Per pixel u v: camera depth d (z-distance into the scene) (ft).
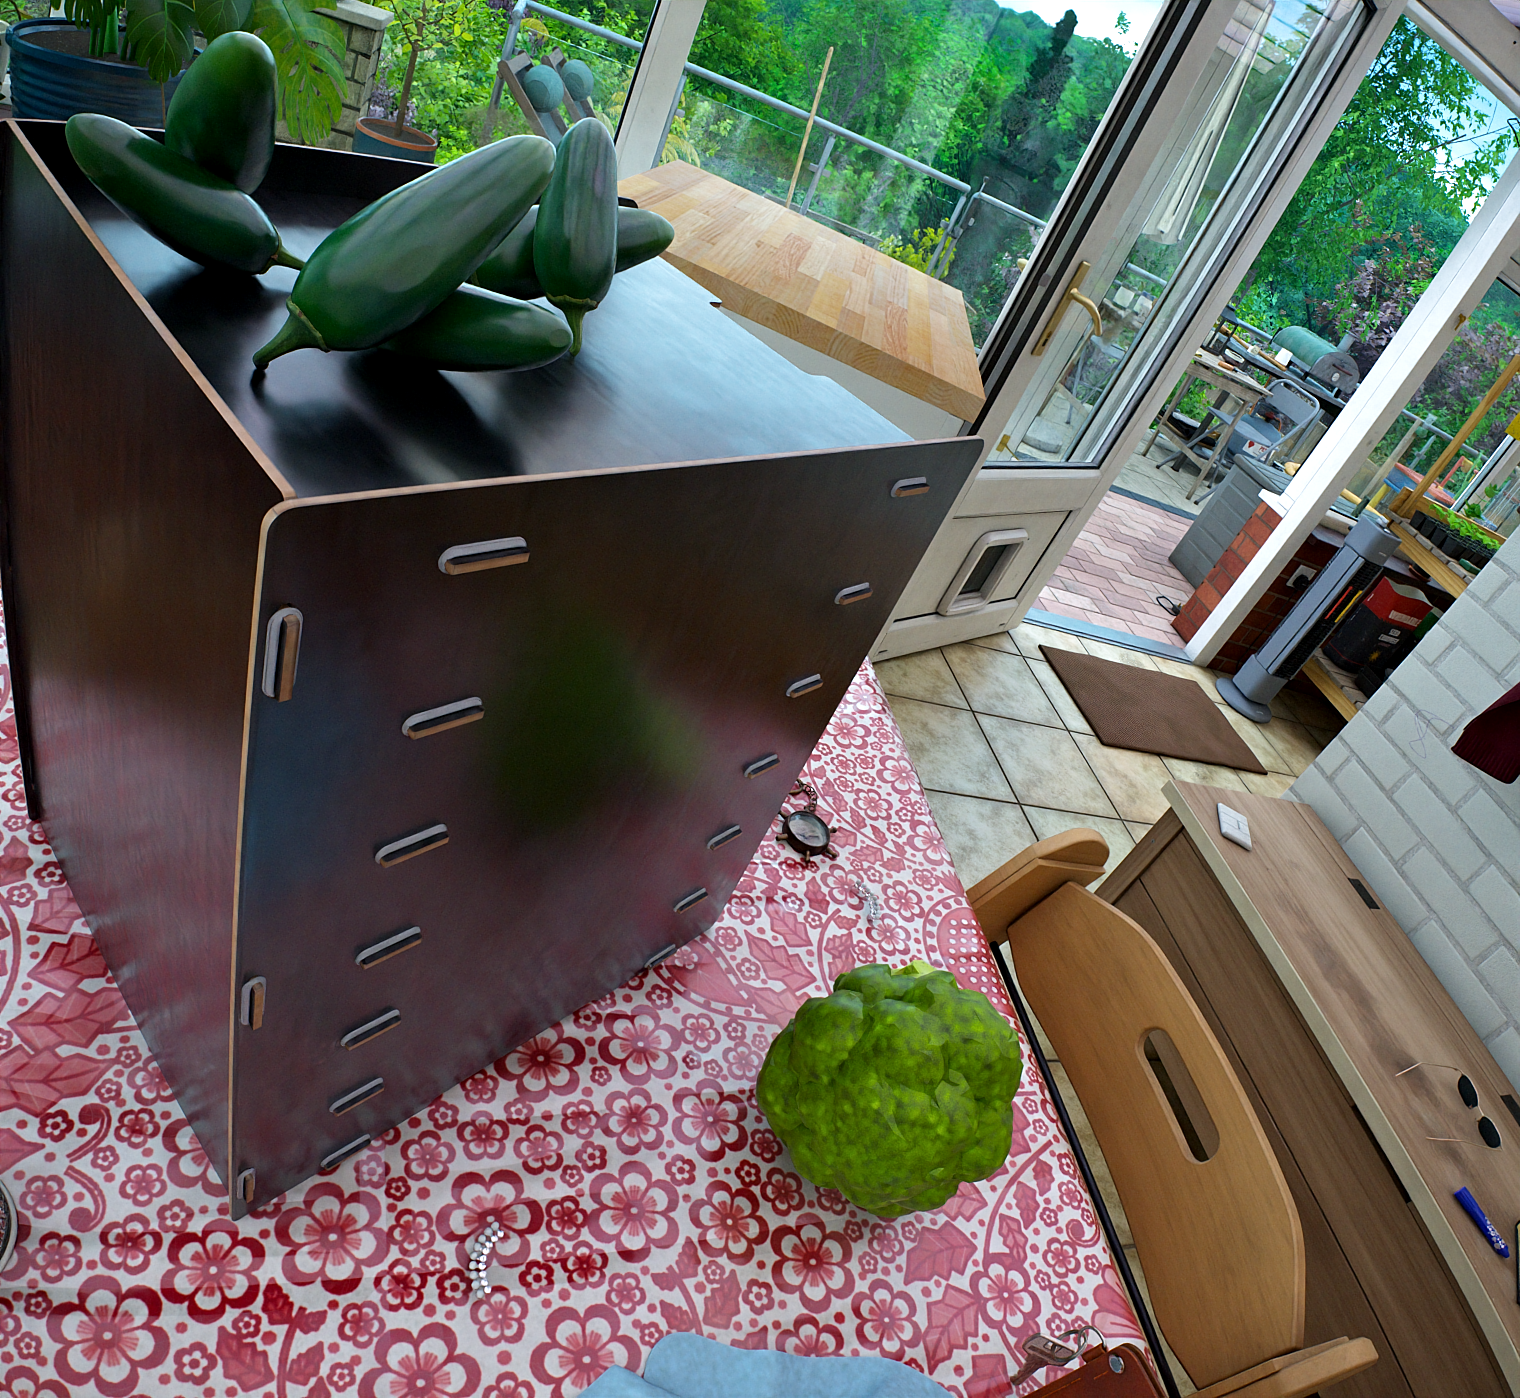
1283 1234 1.941
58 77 4.343
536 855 1.229
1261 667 10.461
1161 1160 2.264
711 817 1.620
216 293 0.953
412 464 0.846
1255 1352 1.834
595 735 1.135
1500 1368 3.233
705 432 1.170
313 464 0.784
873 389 4.324
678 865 1.658
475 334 0.934
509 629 0.883
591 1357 1.338
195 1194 1.285
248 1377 1.135
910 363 4.249
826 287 4.785
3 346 1.100
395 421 0.893
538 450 0.961
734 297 4.181
